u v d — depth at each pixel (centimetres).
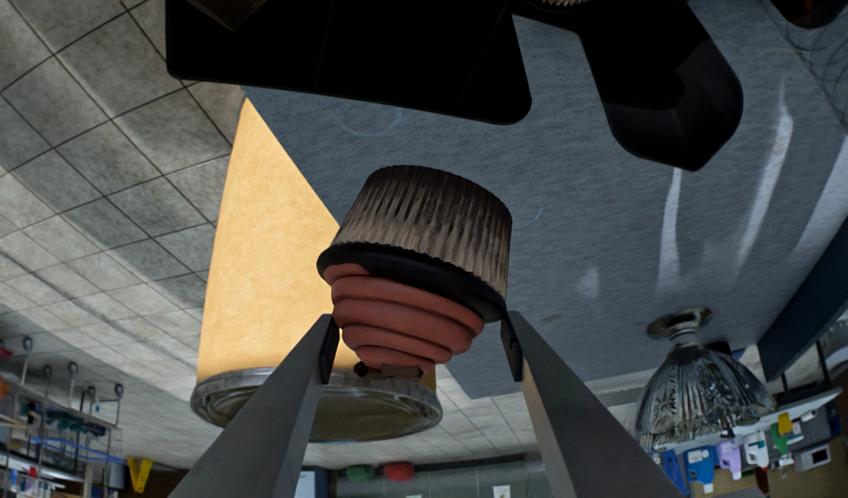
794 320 74.5
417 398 104.4
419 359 16.6
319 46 21.5
